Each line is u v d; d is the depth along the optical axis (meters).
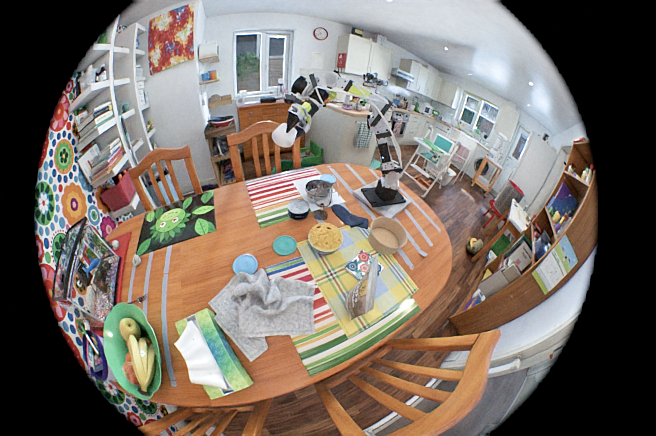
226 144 1.571
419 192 2.228
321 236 0.517
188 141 1.449
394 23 1.144
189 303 0.380
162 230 0.548
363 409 0.542
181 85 1.000
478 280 1.140
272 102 1.989
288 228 0.633
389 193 0.726
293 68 2.035
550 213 0.378
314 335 0.377
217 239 0.563
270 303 0.425
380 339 0.369
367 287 0.348
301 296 0.425
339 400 0.606
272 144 2.430
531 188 1.248
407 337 0.916
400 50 2.230
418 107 3.290
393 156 3.037
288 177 0.869
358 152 2.055
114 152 0.509
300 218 0.657
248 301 0.381
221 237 0.571
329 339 0.371
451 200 2.201
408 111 2.841
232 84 1.812
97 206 0.474
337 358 0.332
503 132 1.942
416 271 0.531
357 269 0.520
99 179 0.426
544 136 0.744
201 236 0.562
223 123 1.370
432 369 0.221
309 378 0.289
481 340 0.180
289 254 0.550
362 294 0.351
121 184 0.614
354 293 0.392
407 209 0.770
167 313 0.334
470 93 2.458
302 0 0.857
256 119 2.042
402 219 0.717
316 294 0.463
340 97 1.994
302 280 0.492
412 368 0.276
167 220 0.590
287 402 0.580
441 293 1.157
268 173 0.913
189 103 1.183
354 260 0.544
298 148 0.903
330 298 0.456
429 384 0.591
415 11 0.641
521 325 0.303
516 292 0.446
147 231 0.528
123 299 0.293
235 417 0.415
